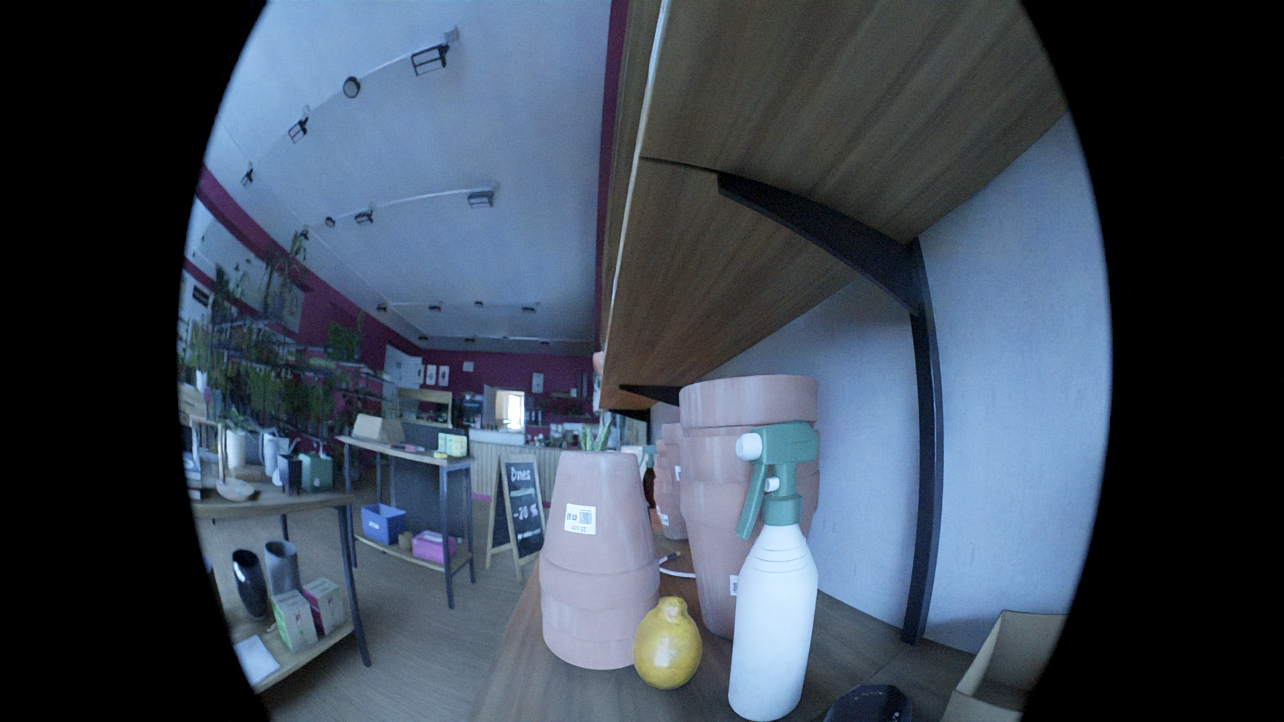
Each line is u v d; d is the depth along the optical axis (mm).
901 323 280
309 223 2041
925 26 60
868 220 224
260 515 290
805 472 301
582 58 1567
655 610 262
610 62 1405
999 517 114
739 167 200
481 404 7632
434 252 3454
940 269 214
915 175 157
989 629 83
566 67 1614
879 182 179
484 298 4958
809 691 185
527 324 6257
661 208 249
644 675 224
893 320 294
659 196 235
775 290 381
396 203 2408
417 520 2481
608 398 1426
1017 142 61
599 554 288
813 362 466
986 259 148
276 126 709
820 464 430
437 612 1507
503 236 3368
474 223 3058
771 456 218
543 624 301
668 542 716
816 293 379
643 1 322
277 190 1261
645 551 316
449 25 1105
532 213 3042
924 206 182
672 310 457
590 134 2175
